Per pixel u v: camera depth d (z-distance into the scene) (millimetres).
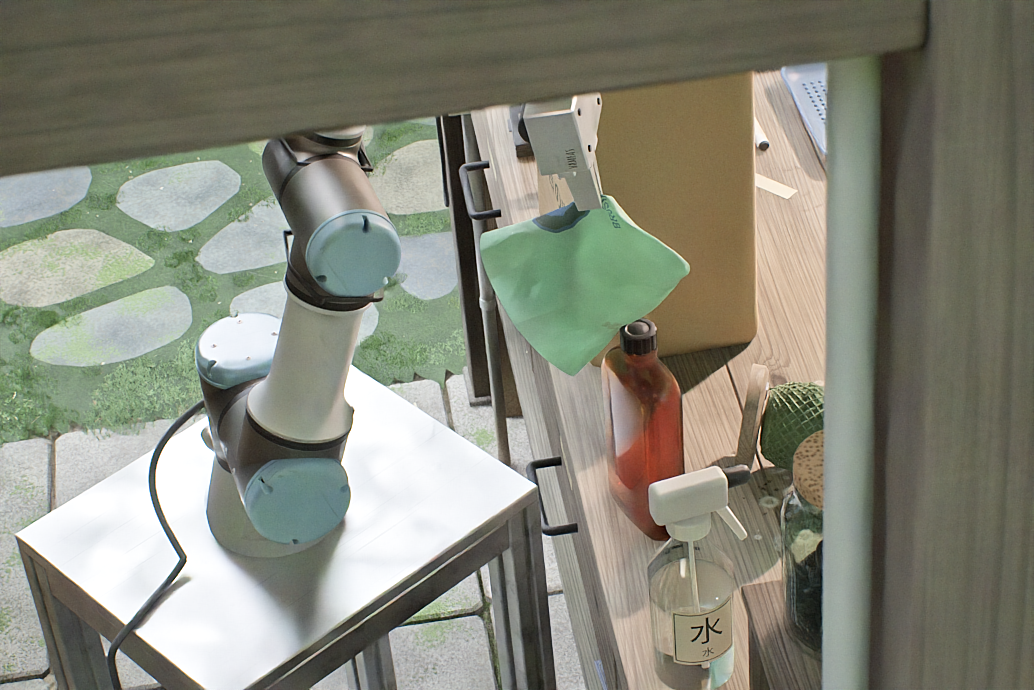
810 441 1753
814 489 1715
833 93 673
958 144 650
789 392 2182
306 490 2036
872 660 841
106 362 3781
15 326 3871
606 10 614
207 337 2149
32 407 3709
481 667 3220
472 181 3205
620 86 630
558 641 3246
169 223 4059
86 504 2297
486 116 2728
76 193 4148
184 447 2351
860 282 710
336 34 607
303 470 2023
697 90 2185
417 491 2277
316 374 1995
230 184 4135
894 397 743
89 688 2377
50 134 613
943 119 645
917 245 684
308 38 607
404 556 2210
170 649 2140
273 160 2007
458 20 610
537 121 1886
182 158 4207
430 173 4117
